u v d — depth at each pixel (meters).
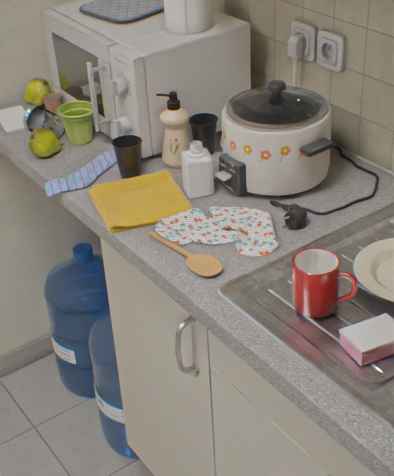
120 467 2.340
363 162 1.874
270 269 1.537
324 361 1.317
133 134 1.912
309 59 1.898
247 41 1.953
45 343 2.729
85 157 1.975
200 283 1.516
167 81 1.865
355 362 1.321
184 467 1.913
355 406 1.235
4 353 2.659
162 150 1.942
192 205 1.756
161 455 2.016
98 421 2.493
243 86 2.006
